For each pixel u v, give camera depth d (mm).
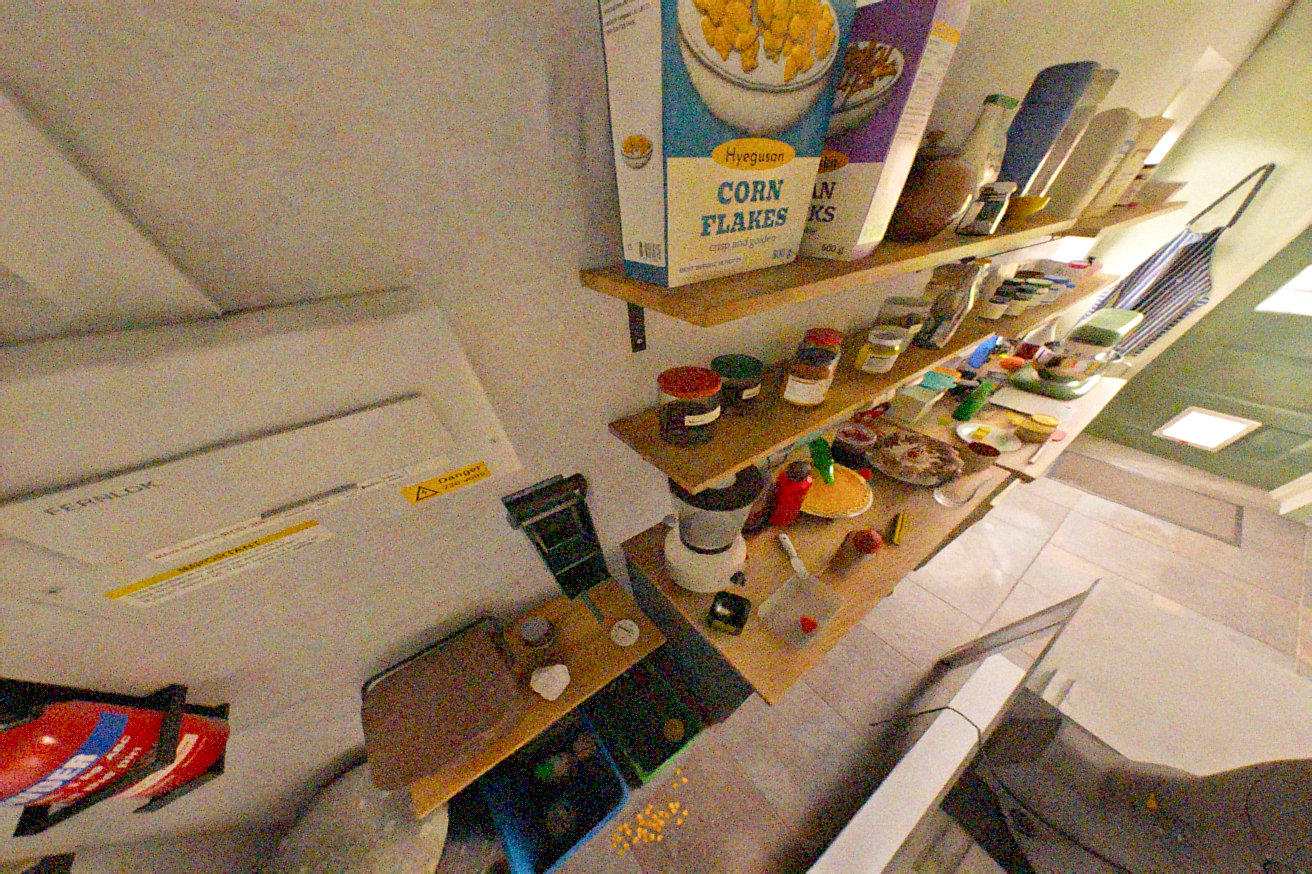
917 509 967
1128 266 1847
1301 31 1304
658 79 245
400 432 307
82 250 219
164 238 249
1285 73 1357
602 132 355
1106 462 2238
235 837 700
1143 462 2229
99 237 220
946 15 297
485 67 285
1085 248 1857
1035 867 488
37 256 212
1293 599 1526
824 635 711
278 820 787
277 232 276
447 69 274
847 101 352
